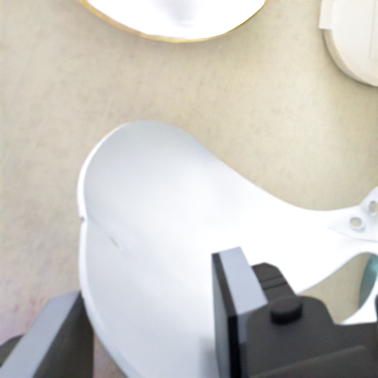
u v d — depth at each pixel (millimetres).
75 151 196
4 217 187
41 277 192
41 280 192
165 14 202
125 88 204
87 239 104
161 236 154
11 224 188
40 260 191
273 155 229
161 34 193
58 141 194
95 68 200
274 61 231
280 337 62
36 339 77
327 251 178
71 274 195
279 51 232
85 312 90
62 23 196
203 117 216
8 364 71
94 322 86
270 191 228
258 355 59
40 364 69
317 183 238
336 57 235
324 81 242
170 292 119
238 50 224
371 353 65
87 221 110
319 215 210
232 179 210
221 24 205
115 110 202
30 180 191
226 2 213
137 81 206
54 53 195
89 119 198
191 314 115
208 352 102
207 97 217
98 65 200
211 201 191
